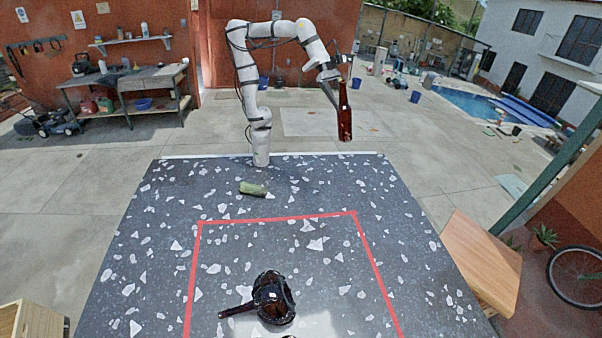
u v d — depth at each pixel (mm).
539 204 2099
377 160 1337
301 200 1005
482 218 2132
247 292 640
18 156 1904
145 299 544
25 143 2139
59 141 2304
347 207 1001
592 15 4937
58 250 1204
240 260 730
